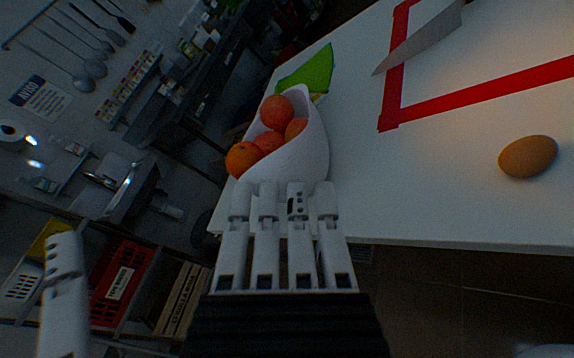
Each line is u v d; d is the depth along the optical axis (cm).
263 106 56.9
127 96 178.9
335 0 308.5
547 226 26.3
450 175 35.7
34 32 153.7
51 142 153.1
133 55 191.5
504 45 40.0
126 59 187.8
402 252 106.6
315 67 78.5
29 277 117.1
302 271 13.1
